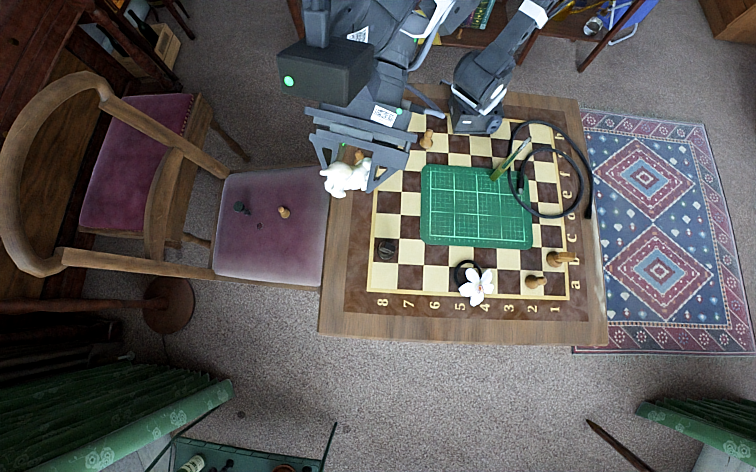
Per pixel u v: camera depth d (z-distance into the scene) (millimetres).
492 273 524
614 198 1278
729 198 1266
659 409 964
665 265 1193
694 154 1324
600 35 1269
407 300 519
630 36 1523
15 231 368
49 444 508
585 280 514
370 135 237
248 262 811
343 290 526
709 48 1504
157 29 1488
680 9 1588
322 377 1143
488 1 1186
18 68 722
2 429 509
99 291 1252
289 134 1412
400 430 1084
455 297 517
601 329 492
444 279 525
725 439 737
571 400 1083
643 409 1018
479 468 1036
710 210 1248
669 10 1585
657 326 1131
